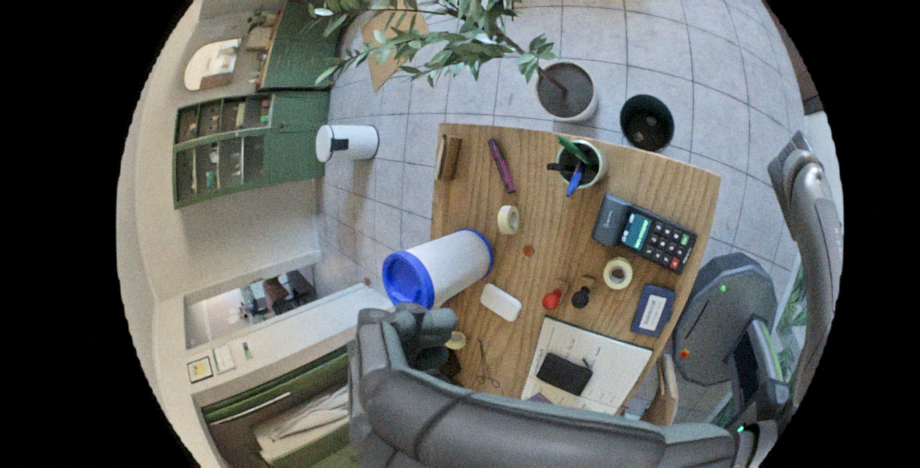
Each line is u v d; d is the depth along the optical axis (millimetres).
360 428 61
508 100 1285
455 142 579
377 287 2289
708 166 817
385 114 1806
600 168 363
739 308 619
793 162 78
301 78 1795
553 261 535
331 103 2245
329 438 1440
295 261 2611
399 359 74
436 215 683
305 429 1371
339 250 2590
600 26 918
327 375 1654
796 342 289
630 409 1193
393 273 476
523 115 1261
